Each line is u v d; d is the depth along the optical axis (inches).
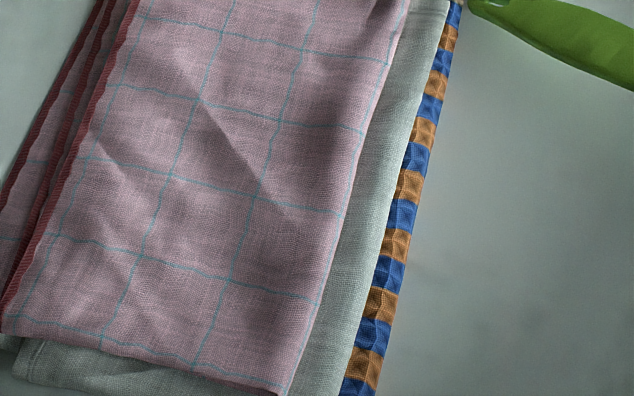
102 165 19.16
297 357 16.81
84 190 18.96
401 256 17.98
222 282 17.72
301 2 20.54
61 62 21.19
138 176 18.90
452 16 20.46
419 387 17.20
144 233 18.32
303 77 19.65
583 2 20.76
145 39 20.51
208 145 19.10
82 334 17.33
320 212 18.02
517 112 19.64
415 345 17.56
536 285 17.90
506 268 18.10
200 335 17.20
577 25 19.28
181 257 18.02
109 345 17.17
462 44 20.52
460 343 17.51
